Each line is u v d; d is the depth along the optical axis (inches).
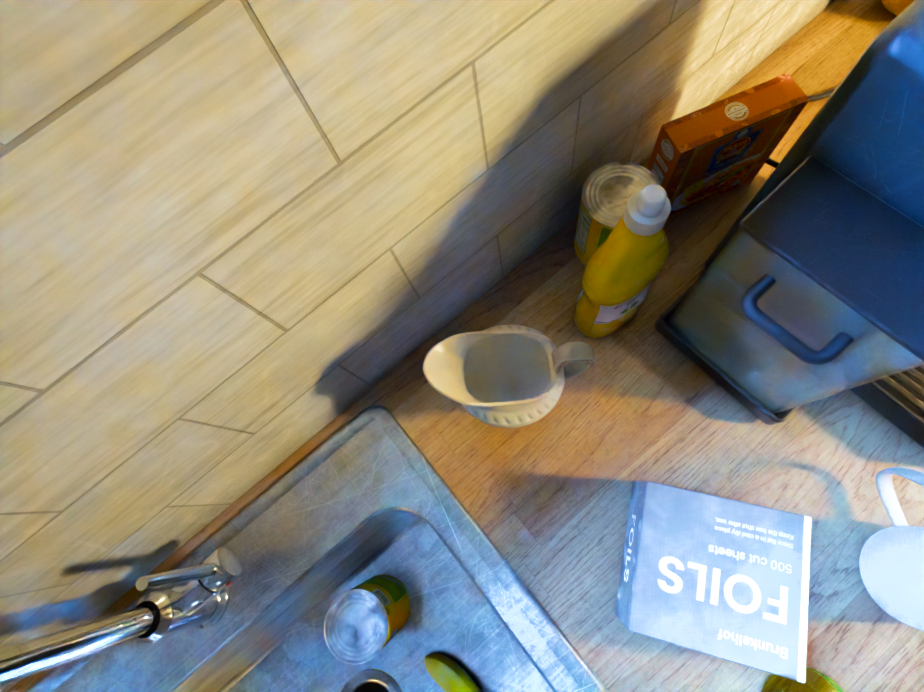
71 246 8.08
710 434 19.09
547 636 17.60
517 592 18.15
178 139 7.95
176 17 6.71
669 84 18.84
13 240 7.42
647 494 16.52
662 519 16.23
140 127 7.44
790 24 22.80
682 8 15.36
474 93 11.86
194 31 6.98
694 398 19.58
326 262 12.88
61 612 17.59
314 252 12.26
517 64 12.12
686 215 22.02
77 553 15.34
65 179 7.28
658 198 12.69
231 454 17.32
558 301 21.57
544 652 17.51
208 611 18.59
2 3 5.53
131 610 15.92
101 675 19.22
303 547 19.70
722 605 15.27
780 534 15.63
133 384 11.44
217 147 8.50
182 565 20.05
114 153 7.47
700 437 19.11
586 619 17.74
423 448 20.38
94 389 10.74
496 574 18.46
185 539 20.17
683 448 19.07
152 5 6.44
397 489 19.92
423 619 24.48
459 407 20.71
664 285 21.16
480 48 10.90
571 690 17.06
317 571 20.27
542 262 22.24
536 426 20.05
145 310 10.07
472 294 21.28
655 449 19.19
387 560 25.54
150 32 6.64
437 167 13.04
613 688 17.00
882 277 11.55
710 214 21.89
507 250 20.27
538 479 19.41
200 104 7.78
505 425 16.58
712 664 16.84
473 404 15.37
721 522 15.97
